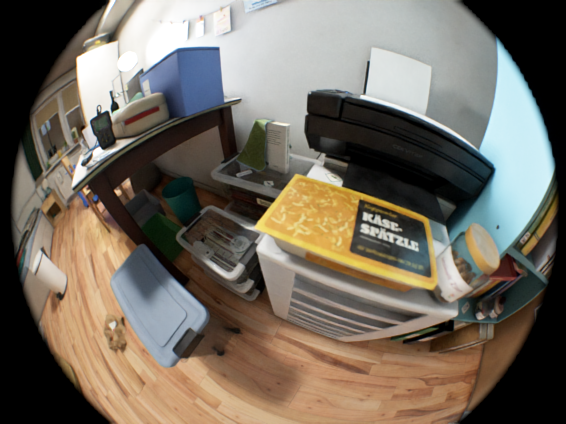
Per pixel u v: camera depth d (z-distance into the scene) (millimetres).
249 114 690
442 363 312
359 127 252
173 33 417
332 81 452
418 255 156
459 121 289
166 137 445
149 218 944
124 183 1458
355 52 340
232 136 740
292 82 513
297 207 215
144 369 330
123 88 902
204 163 1097
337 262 162
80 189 176
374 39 274
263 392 389
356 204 221
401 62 277
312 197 229
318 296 254
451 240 258
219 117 634
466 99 219
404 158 244
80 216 1022
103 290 562
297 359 509
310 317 437
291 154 747
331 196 232
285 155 534
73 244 721
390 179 277
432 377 277
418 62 245
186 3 248
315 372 460
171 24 358
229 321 624
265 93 587
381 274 145
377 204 222
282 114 628
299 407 332
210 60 333
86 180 186
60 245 633
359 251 166
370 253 164
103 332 338
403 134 218
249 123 725
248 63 507
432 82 272
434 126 176
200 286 736
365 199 229
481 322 179
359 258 160
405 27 180
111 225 977
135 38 411
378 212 210
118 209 338
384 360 451
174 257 823
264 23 350
